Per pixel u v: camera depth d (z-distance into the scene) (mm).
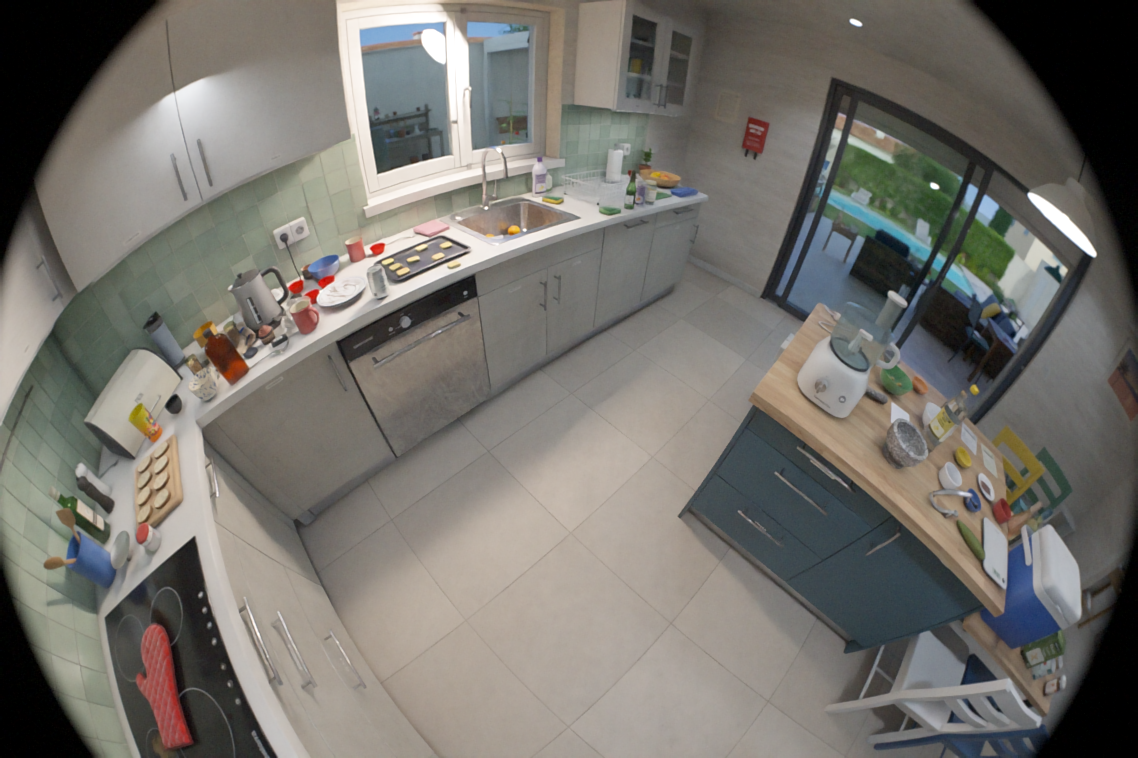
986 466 769
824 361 839
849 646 1149
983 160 869
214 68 355
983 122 679
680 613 1356
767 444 1048
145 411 643
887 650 1116
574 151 1922
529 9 1120
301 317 966
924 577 721
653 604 1384
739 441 1135
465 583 1411
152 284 740
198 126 449
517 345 1859
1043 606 315
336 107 750
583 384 2175
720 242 2989
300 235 1148
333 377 1172
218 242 903
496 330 1680
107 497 500
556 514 1643
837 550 994
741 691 1116
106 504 489
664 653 1247
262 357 948
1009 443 875
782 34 1350
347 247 1278
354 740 561
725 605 1371
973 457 798
